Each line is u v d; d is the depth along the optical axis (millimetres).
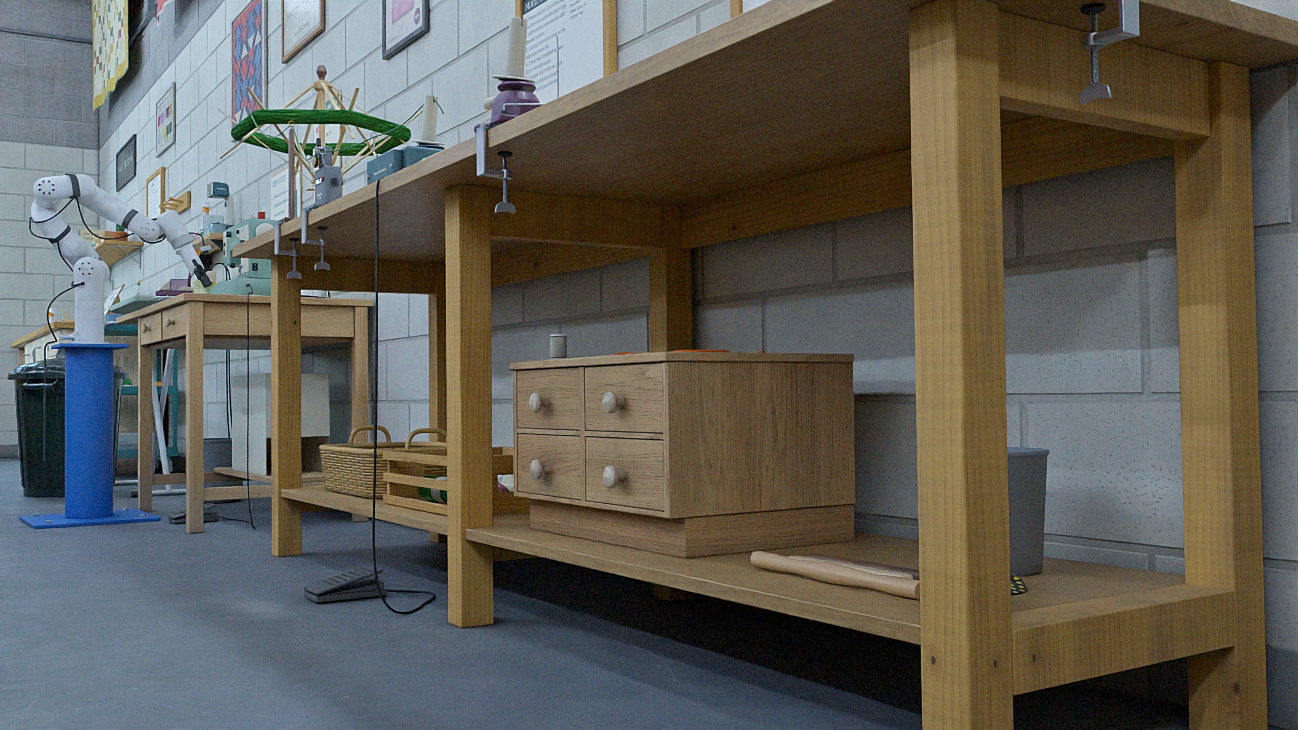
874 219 2000
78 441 4079
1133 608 1272
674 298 2397
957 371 1141
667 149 1868
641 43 2623
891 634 1223
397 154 2363
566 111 1632
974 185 1153
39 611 2345
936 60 1167
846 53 1352
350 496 2860
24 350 8952
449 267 2176
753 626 2105
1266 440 1430
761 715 1521
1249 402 1406
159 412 5428
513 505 2383
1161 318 1549
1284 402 1413
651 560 1686
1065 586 1418
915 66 1191
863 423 2020
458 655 1898
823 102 1579
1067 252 1676
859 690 1643
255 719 1532
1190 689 1422
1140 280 1577
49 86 9195
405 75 3823
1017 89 1215
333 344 4421
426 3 3649
